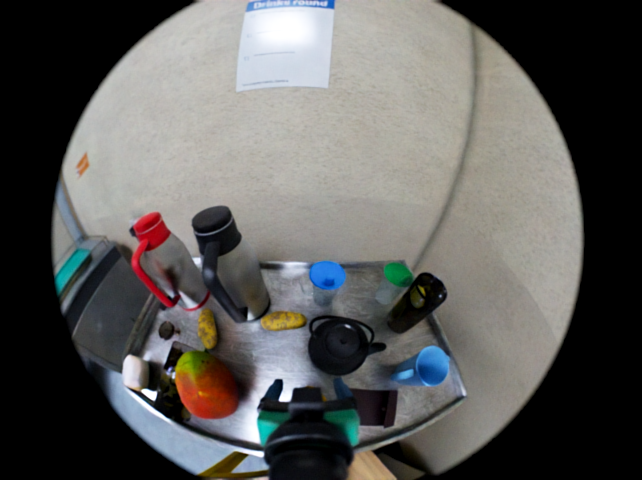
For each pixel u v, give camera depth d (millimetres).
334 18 94
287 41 138
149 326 196
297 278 411
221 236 180
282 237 461
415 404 139
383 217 443
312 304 348
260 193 368
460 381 135
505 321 155
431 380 139
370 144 309
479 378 152
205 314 254
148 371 104
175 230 400
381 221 451
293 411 60
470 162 286
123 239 376
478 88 135
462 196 346
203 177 316
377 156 328
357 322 270
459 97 189
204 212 178
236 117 243
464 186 331
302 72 196
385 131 288
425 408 124
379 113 260
